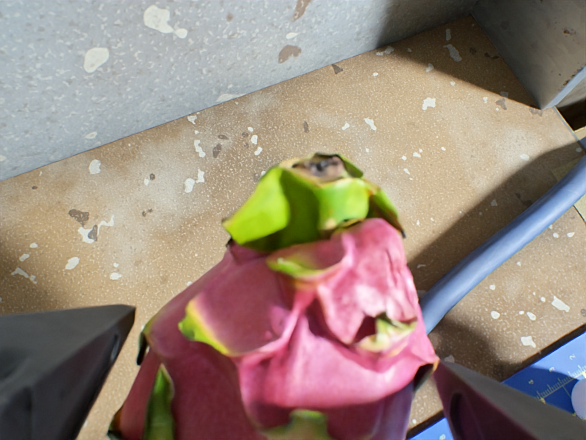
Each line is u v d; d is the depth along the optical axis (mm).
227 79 242
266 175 88
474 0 275
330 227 91
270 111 258
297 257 88
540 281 229
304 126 255
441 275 229
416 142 254
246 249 100
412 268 229
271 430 84
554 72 244
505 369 214
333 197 87
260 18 213
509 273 230
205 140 250
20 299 217
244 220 89
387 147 253
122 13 178
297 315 87
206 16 198
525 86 268
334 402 87
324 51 257
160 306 218
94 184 239
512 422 81
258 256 99
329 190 86
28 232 229
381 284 89
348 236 88
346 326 86
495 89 268
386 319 85
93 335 81
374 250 86
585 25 217
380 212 96
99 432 199
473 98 266
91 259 225
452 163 251
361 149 252
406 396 99
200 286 109
